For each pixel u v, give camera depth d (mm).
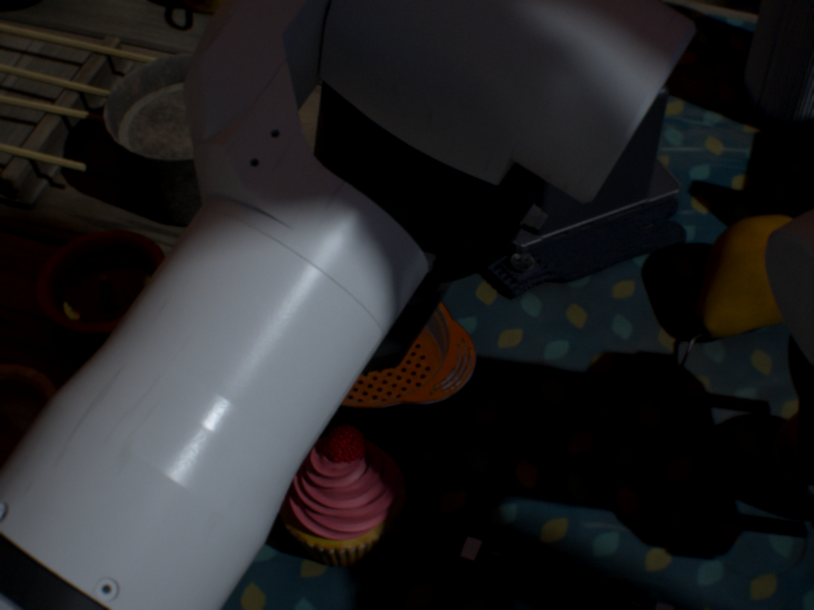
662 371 720
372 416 686
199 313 329
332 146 431
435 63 366
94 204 809
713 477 674
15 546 314
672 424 696
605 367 722
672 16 365
